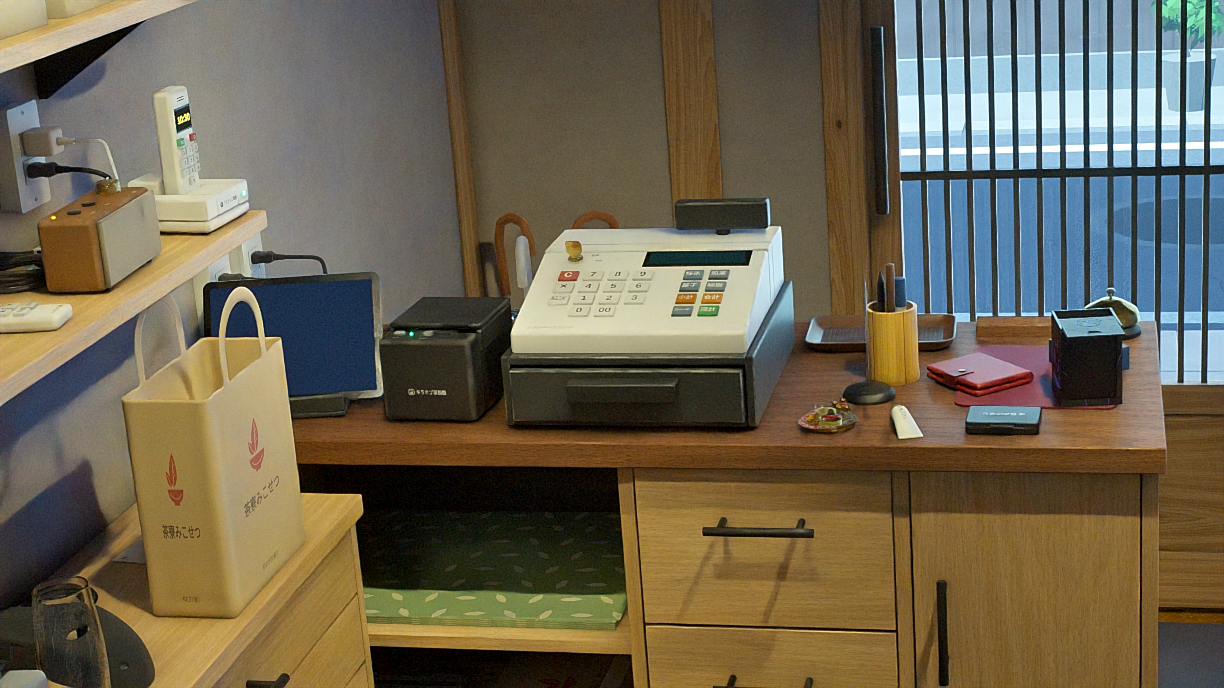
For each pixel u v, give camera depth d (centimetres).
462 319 274.0
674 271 274.8
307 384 281.6
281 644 244.8
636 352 264.0
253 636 233.7
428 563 300.3
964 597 259.5
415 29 382.6
